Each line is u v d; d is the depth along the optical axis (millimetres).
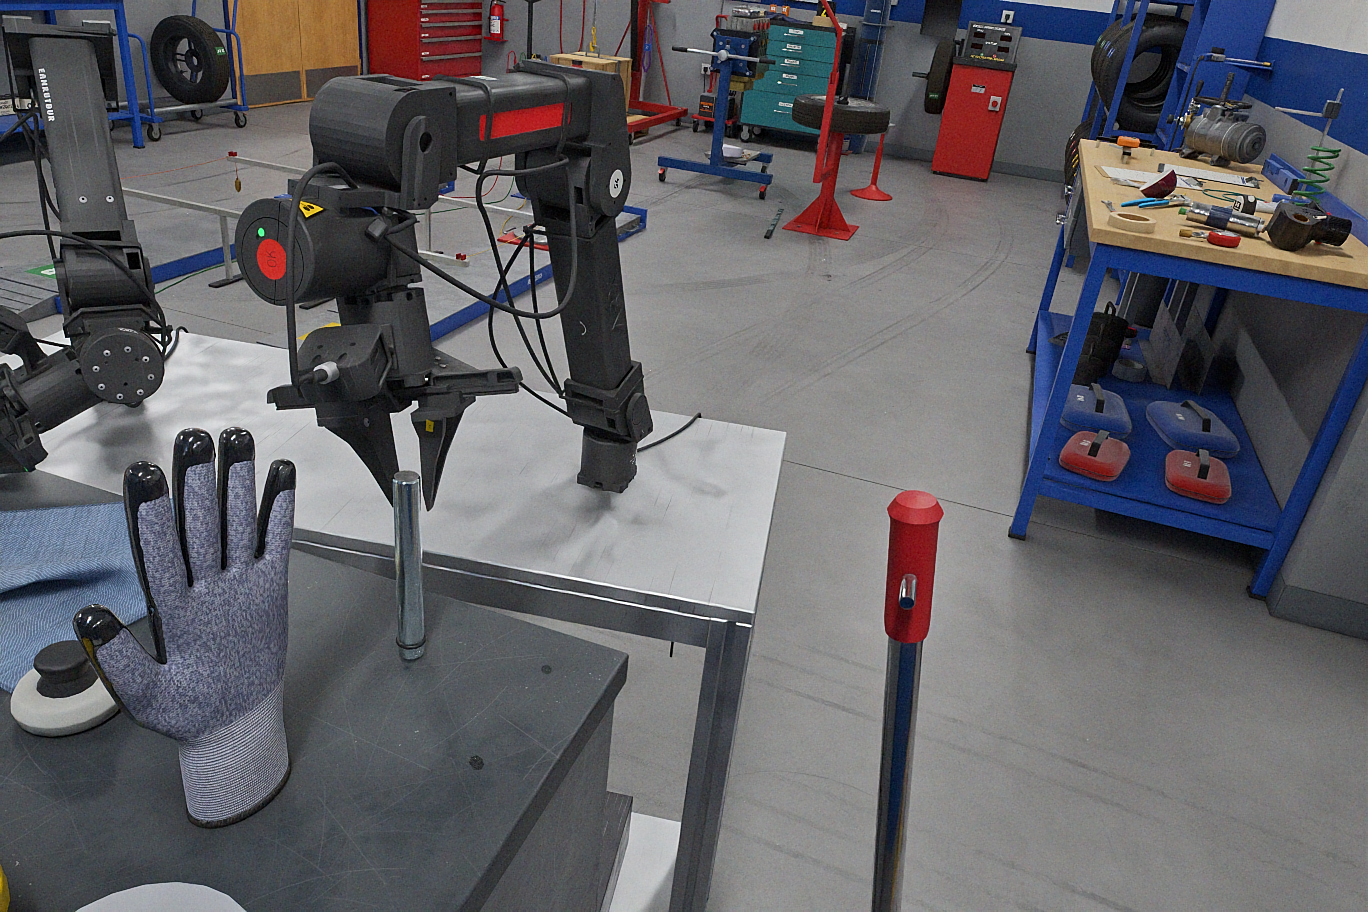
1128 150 3438
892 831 853
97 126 896
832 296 4749
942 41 7864
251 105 7581
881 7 8065
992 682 2219
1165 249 2370
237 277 4089
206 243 4259
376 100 593
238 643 552
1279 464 2823
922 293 4952
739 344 4019
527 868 662
